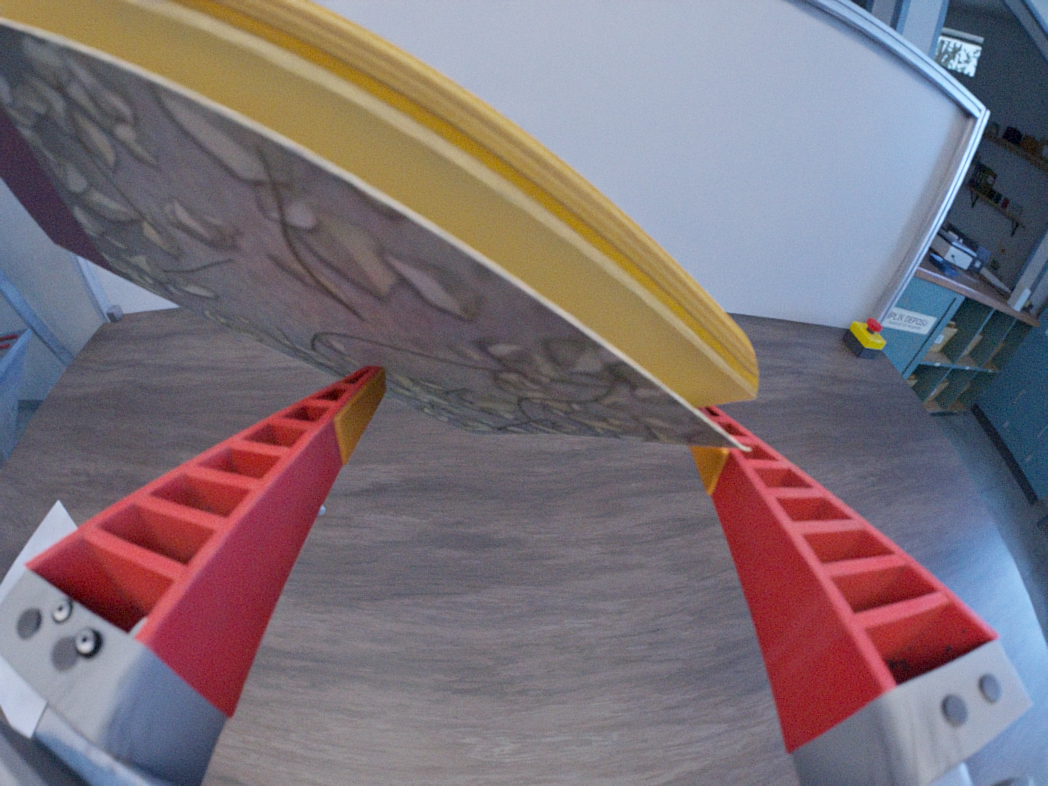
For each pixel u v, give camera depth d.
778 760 0.257
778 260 0.683
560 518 0.437
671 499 0.465
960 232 1.255
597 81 0.457
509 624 0.353
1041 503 1.394
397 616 0.344
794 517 0.063
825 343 0.754
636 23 0.393
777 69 0.423
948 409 1.763
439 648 0.329
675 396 0.054
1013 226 1.558
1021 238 1.511
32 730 0.128
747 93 0.458
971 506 0.475
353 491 0.430
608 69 0.444
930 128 0.440
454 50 0.413
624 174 0.564
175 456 0.419
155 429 0.441
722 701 0.305
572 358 0.054
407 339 0.072
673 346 0.060
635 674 0.325
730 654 0.338
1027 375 1.445
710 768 0.259
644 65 0.438
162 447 0.424
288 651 0.301
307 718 0.262
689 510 0.456
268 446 0.060
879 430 0.585
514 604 0.367
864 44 0.361
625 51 0.424
